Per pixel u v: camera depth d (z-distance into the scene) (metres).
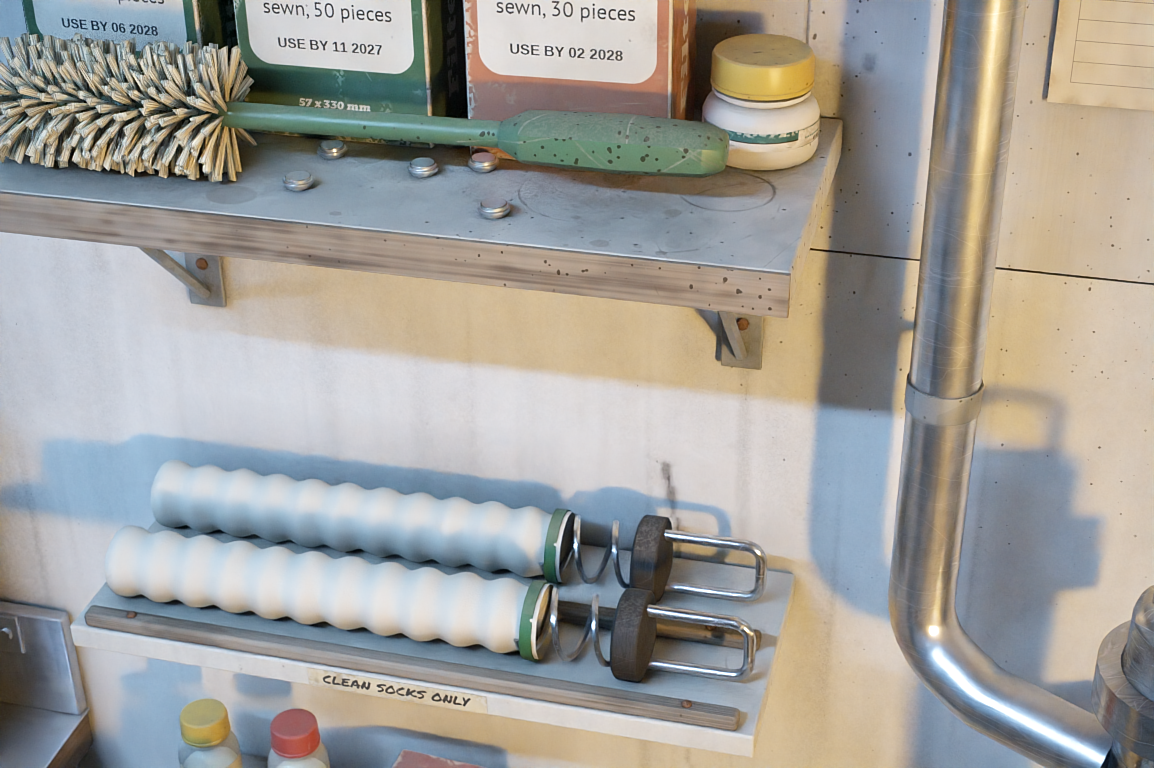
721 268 0.815
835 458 1.078
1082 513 1.054
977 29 0.831
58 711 1.342
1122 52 0.909
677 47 0.888
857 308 1.025
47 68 0.890
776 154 0.900
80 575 1.287
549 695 1.017
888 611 1.124
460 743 1.274
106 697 1.343
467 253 0.845
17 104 0.896
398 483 1.172
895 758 1.181
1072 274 0.980
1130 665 0.896
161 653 1.077
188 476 1.152
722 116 0.900
